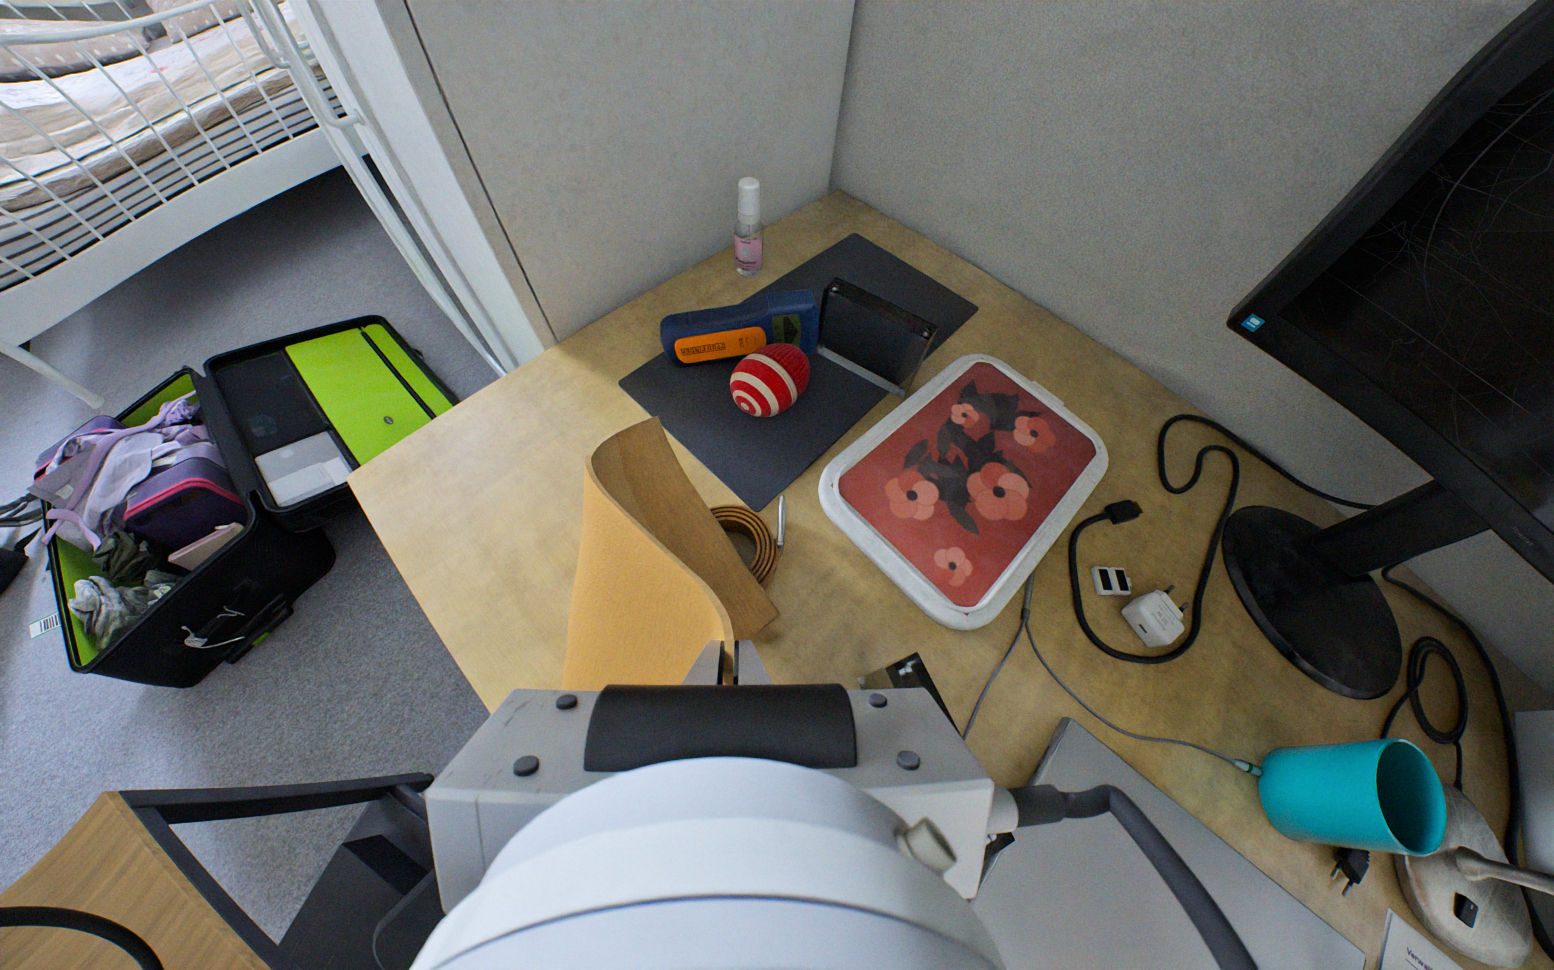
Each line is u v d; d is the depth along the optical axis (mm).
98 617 700
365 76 387
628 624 264
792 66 516
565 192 422
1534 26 145
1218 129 378
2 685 780
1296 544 434
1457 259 213
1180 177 424
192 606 781
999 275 637
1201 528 452
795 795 70
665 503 387
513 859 65
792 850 56
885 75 564
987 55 473
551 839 64
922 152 599
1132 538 440
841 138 668
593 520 288
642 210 501
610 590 272
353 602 1011
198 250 1609
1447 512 321
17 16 1416
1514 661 398
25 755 724
